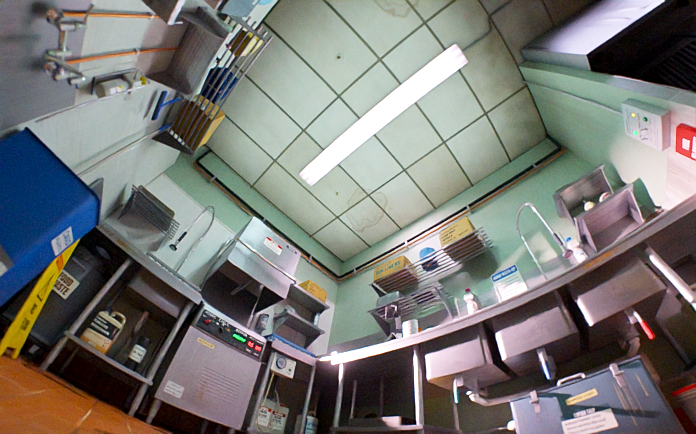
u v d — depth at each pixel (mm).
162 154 2046
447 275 2418
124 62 798
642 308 691
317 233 3826
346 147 2829
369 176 3116
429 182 3062
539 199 2081
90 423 366
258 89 2543
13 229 409
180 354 1203
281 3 1943
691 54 1011
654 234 746
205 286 2134
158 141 1657
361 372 1974
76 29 422
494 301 1835
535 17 1683
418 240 3143
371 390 2078
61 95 589
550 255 1676
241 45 1360
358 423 1386
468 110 2433
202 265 2292
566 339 866
